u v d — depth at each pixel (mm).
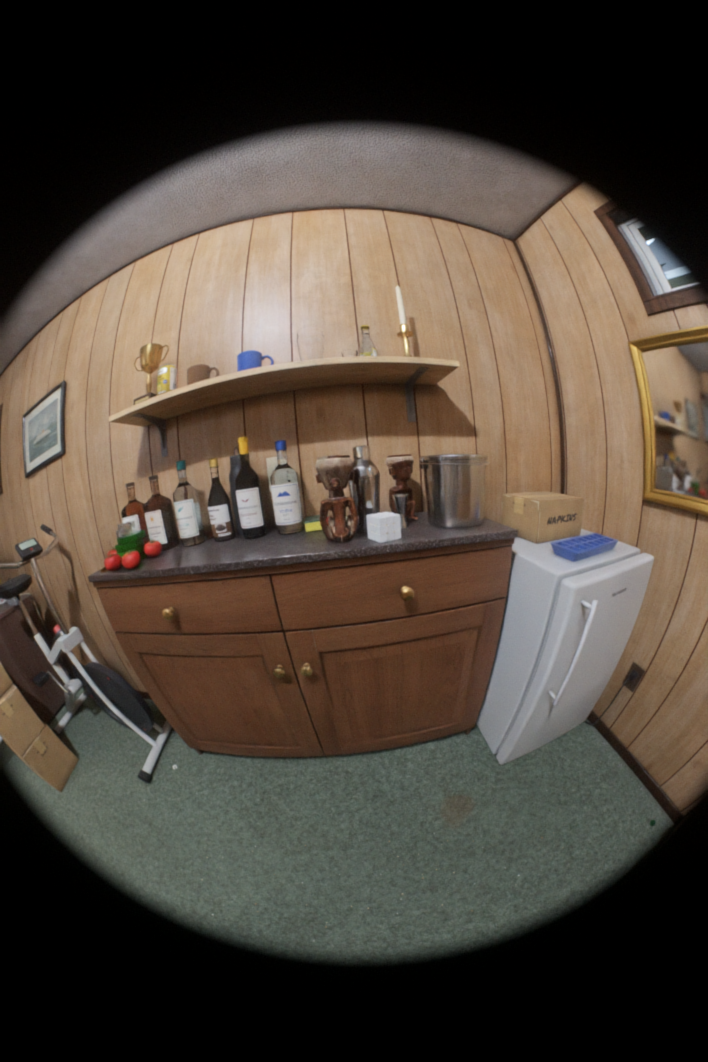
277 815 567
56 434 597
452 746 841
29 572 732
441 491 643
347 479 574
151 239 329
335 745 773
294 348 715
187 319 607
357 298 676
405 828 518
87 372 562
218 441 773
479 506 644
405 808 599
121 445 707
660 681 420
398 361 594
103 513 763
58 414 568
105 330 517
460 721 817
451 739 877
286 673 652
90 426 647
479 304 708
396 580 608
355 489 638
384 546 564
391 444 848
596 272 328
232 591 570
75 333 457
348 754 863
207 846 368
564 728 669
